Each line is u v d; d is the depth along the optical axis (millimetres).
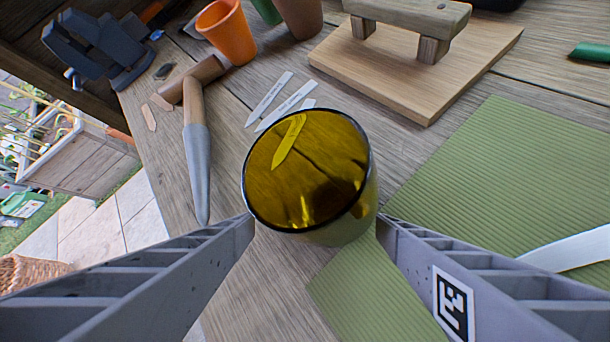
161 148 313
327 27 302
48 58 518
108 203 1768
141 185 1721
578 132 146
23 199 1980
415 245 78
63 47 381
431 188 162
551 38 184
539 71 175
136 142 344
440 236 83
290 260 178
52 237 1828
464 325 52
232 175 242
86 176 1641
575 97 160
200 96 305
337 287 155
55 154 1453
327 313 150
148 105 383
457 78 181
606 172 132
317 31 299
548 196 137
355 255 160
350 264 158
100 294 52
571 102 158
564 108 158
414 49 211
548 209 134
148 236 1451
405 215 160
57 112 1710
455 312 55
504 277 52
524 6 207
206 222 203
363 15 214
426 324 130
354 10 218
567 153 143
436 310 64
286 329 157
